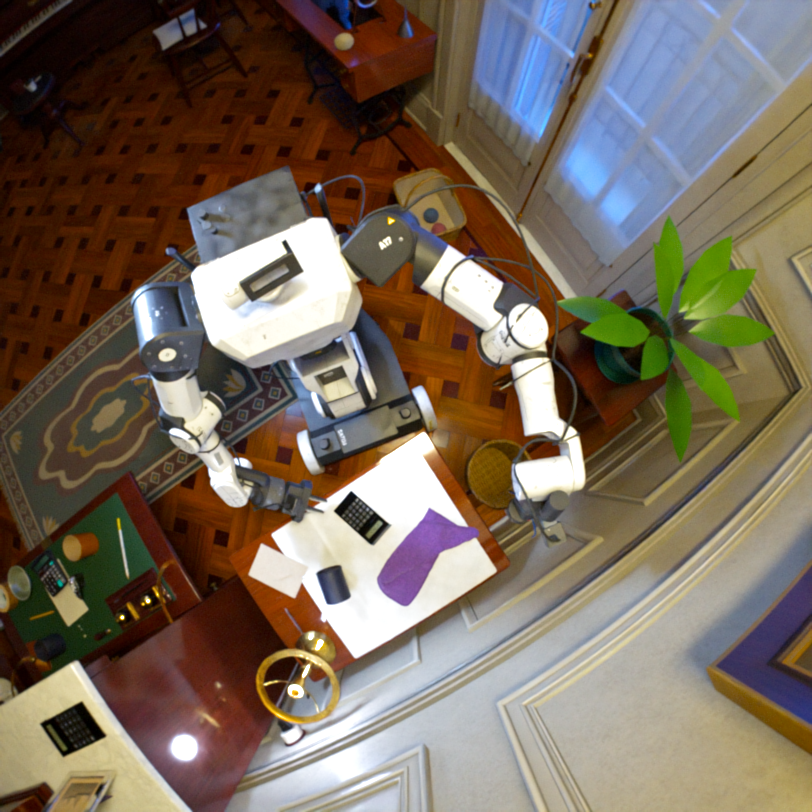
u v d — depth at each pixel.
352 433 1.829
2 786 0.576
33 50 1.787
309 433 1.898
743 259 0.983
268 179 0.682
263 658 1.323
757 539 0.667
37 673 1.182
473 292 0.724
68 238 2.115
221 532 1.979
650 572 0.849
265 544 1.310
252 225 0.680
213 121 2.176
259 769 0.916
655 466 1.399
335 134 2.160
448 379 2.043
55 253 2.107
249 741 0.960
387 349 1.881
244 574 1.301
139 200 2.131
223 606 1.314
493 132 1.774
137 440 2.007
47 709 0.604
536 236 2.056
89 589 1.216
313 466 1.832
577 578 1.058
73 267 2.098
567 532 1.386
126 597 1.197
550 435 0.785
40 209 2.138
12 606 1.175
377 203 2.119
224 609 1.308
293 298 0.685
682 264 0.948
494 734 0.667
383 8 1.413
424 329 2.062
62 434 2.007
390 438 1.838
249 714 1.046
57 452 1.999
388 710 0.911
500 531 1.860
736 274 0.898
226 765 0.820
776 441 0.912
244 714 1.027
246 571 1.302
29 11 1.451
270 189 0.682
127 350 2.046
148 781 0.596
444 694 0.891
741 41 0.603
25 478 1.985
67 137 2.189
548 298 2.079
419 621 1.291
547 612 0.960
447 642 1.171
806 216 0.719
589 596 0.911
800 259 0.797
